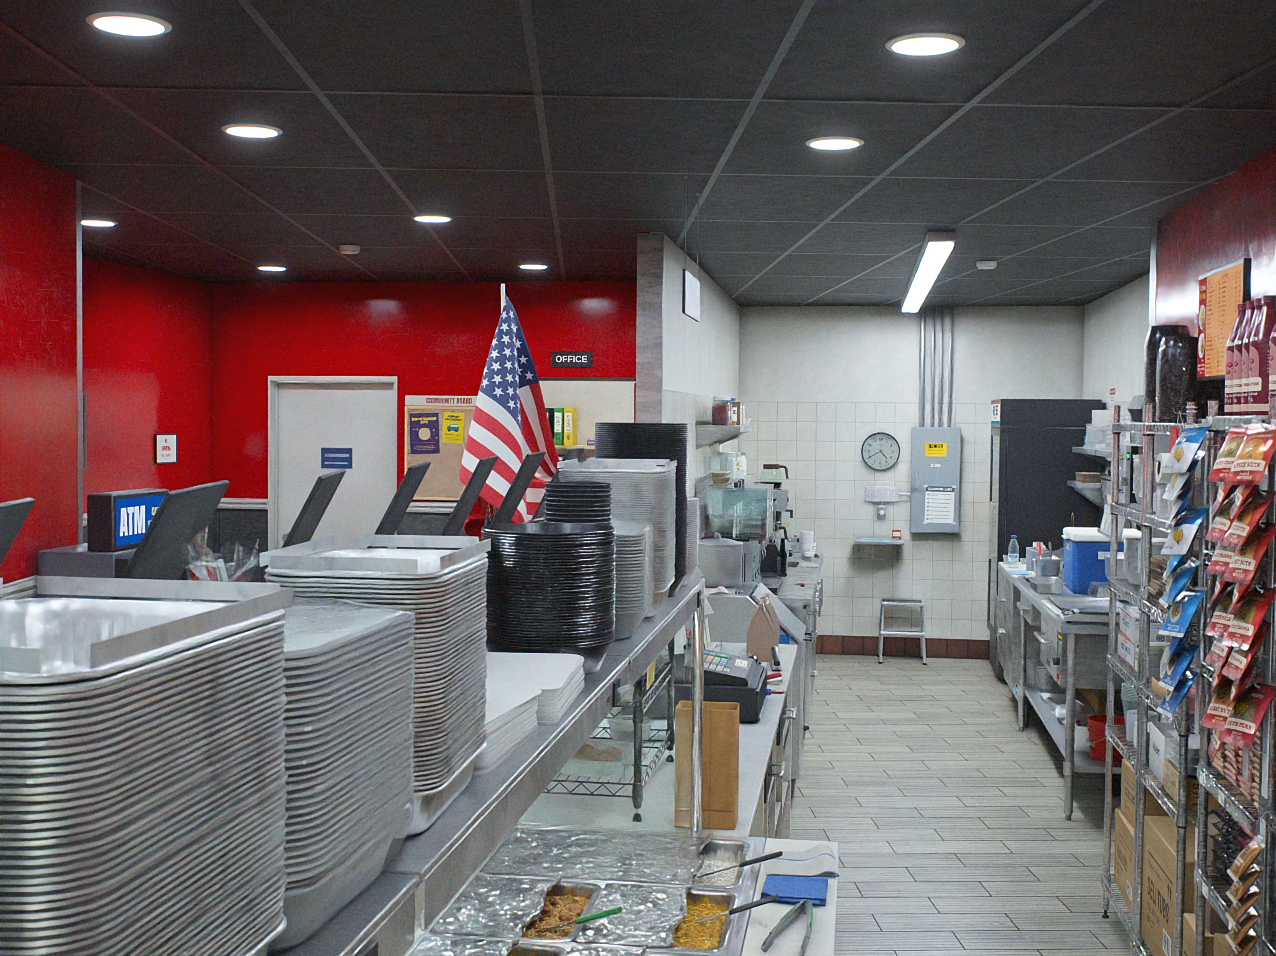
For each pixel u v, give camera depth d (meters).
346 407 9.641
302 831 0.905
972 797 6.991
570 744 1.668
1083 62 3.514
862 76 3.680
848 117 4.181
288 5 3.089
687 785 3.209
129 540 5.034
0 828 0.622
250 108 4.135
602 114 4.174
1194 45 3.343
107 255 8.020
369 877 1.046
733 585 7.275
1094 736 6.681
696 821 3.139
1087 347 10.666
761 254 7.674
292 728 0.896
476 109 4.120
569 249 7.533
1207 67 3.548
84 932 0.636
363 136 4.539
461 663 1.229
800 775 7.394
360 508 9.652
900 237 6.911
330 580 1.149
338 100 4.024
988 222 6.359
